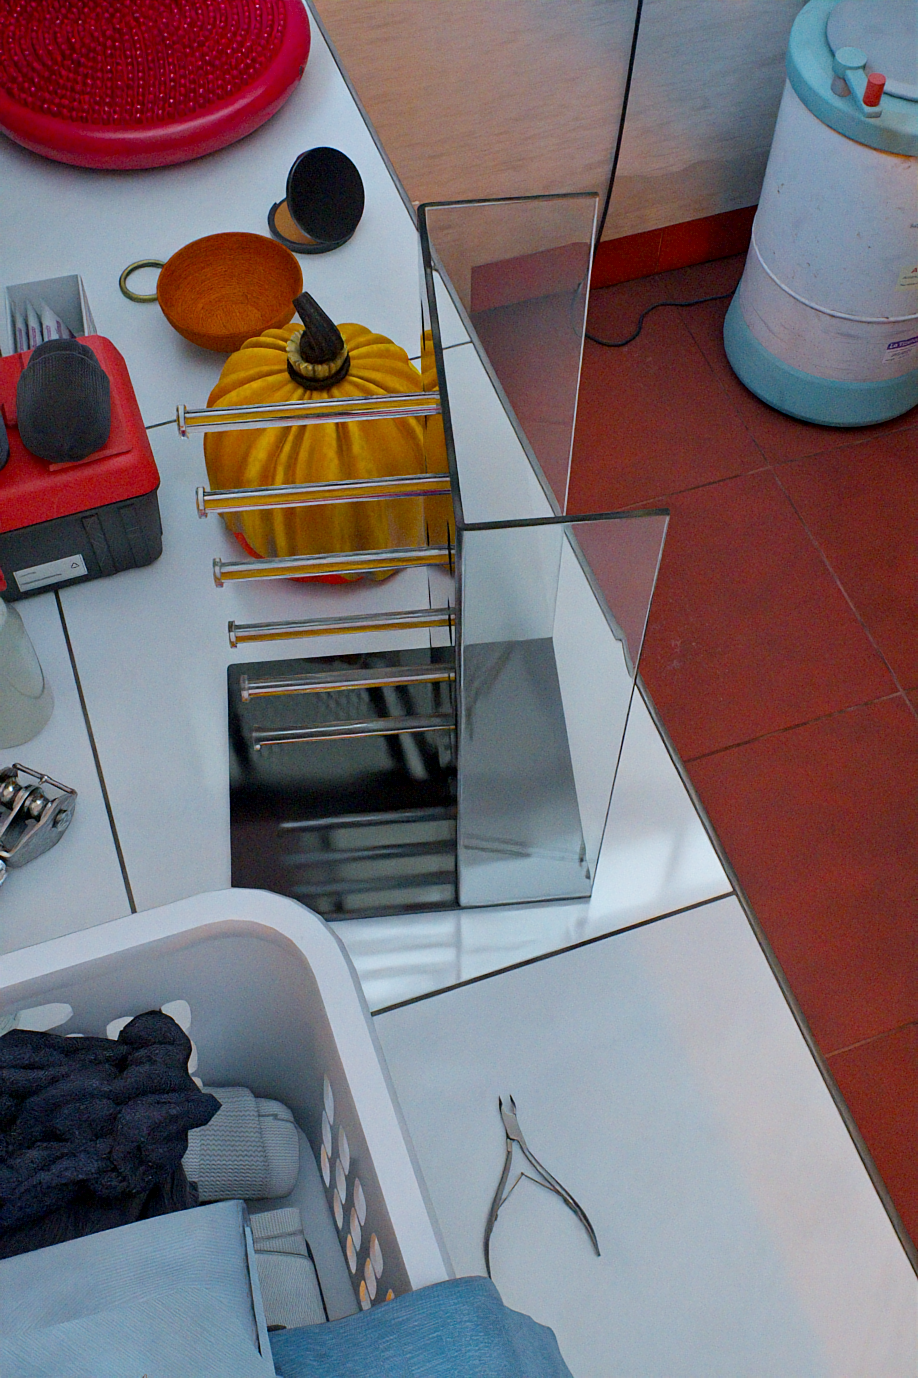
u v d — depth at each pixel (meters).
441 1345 0.600
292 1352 0.619
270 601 1.069
